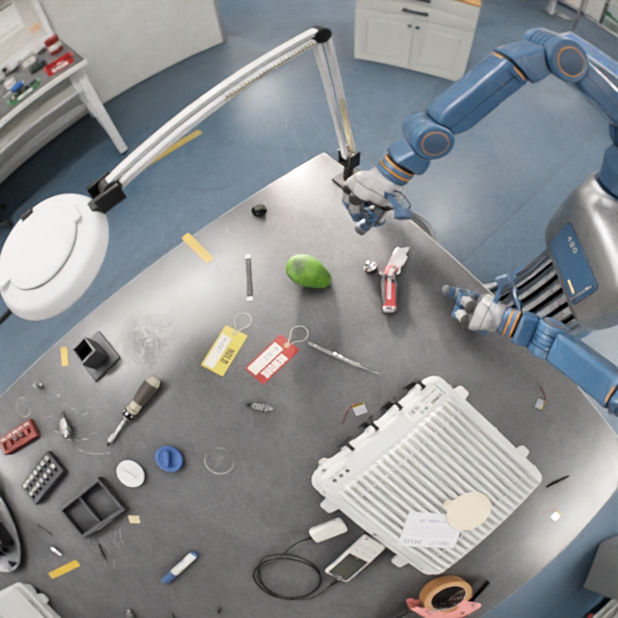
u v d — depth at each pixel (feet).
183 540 2.116
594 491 2.037
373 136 6.818
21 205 6.785
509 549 1.957
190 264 2.866
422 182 6.388
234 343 2.632
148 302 2.770
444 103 1.727
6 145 4.682
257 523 2.174
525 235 5.961
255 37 8.531
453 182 6.380
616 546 3.258
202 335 2.664
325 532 2.063
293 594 1.940
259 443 2.385
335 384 2.511
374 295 2.721
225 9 9.605
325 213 2.975
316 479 2.135
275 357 2.588
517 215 6.109
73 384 2.551
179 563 2.002
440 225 6.066
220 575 2.006
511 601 3.615
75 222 1.524
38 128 6.880
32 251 1.464
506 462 1.956
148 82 7.999
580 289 2.549
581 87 1.484
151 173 6.739
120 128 7.355
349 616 1.837
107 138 7.268
